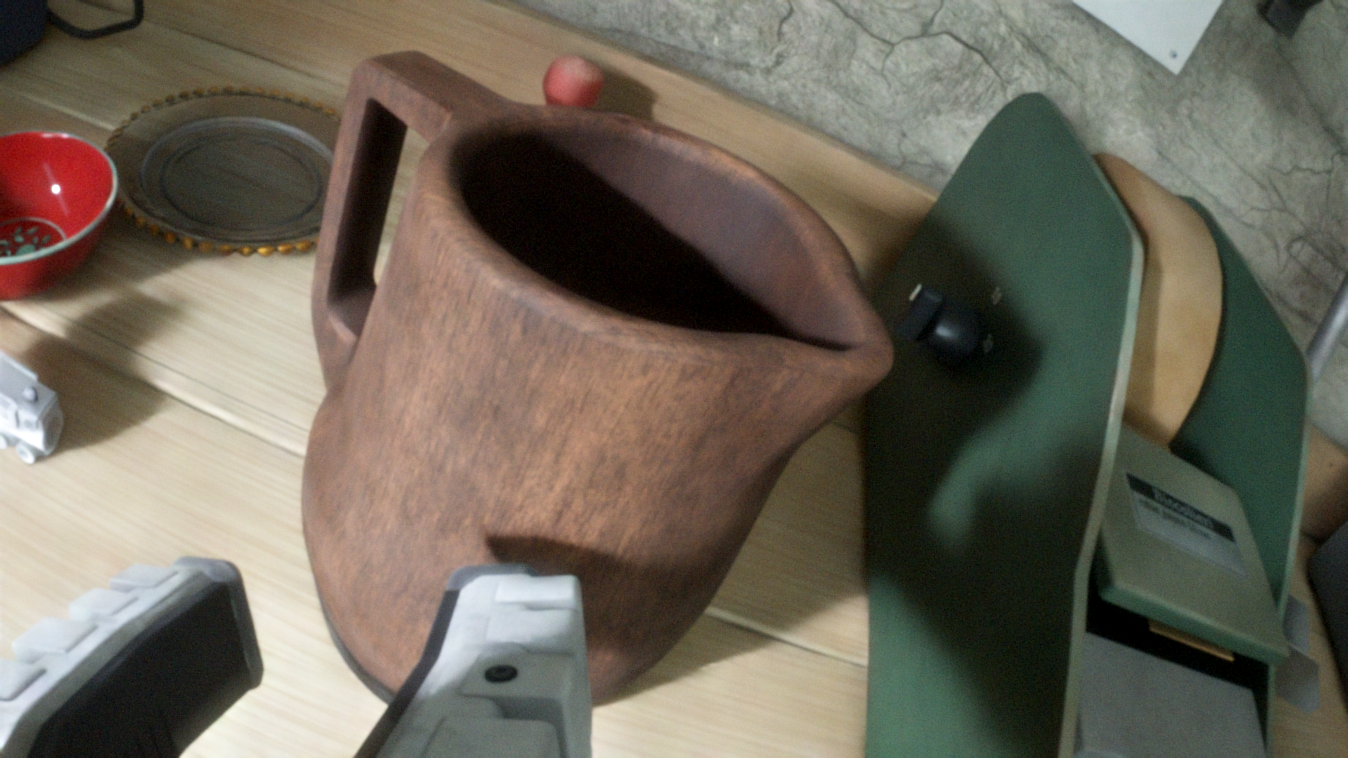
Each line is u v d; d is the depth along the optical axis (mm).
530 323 162
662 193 247
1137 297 268
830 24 490
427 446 190
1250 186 491
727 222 243
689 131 520
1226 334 350
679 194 246
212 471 305
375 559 211
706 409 173
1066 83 481
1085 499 251
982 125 510
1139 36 441
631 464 180
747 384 171
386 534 207
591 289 276
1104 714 218
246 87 461
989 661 264
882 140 535
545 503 186
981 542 304
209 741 234
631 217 255
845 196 530
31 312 314
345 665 275
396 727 83
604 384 166
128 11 506
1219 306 321
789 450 196
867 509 431
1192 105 470
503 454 181
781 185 233
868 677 341
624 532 192
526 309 162
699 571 215
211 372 336
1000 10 464
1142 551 245
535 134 224
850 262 211
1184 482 290
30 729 74
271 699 254
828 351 178
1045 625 244
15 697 78
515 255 260
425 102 213
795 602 370
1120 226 286
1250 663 260
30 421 254
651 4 500
